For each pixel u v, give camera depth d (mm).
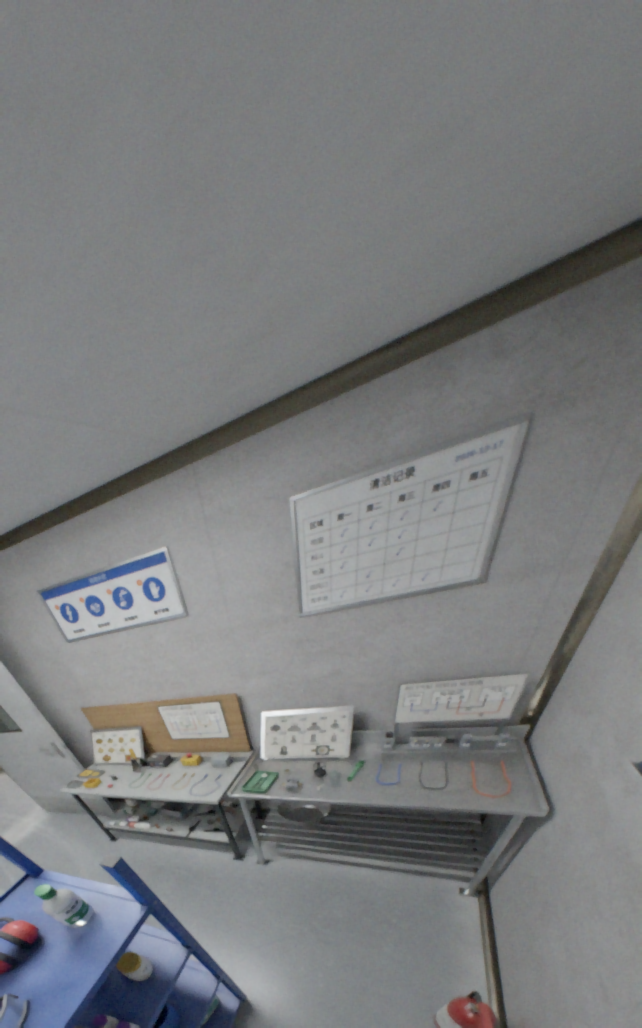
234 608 1617
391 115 384
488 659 1429
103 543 1586
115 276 481
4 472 999
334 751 1830
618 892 852
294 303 644
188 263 495
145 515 1439
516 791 1341
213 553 1466
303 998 1608
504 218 587
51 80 286
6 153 323
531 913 1283
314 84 338
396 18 309
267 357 801
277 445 1147
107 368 673
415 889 1925
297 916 1964
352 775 1663
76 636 2058
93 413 822
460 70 362
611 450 938
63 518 1557
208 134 353
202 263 501
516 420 946
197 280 529
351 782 1638
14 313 493
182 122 338
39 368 618
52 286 469
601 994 852
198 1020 1188
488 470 1034
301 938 1851
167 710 2218
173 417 966
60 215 387
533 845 1360
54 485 1222
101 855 2863
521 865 1440
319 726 1827
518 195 547
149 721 2366
